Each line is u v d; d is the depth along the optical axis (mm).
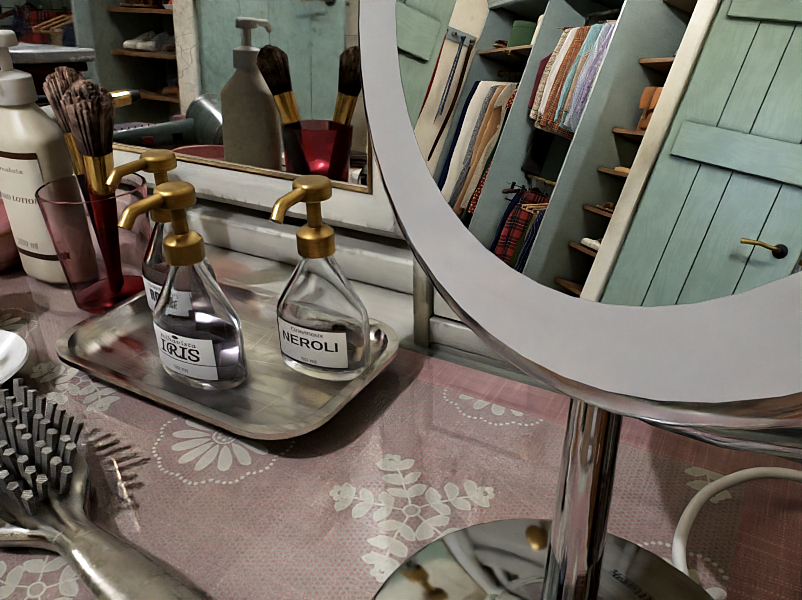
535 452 372
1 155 509
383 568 304
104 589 276
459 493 345
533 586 253
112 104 432
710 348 121
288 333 414
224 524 329
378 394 422
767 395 114
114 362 441
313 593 293
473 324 172
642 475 354
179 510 338
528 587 253
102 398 422
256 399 403
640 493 343
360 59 200
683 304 124
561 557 204
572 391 150
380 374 441
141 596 270
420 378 437
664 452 370
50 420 355
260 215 619
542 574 263
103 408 413
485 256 164
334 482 353
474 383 431
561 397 416
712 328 121
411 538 319
